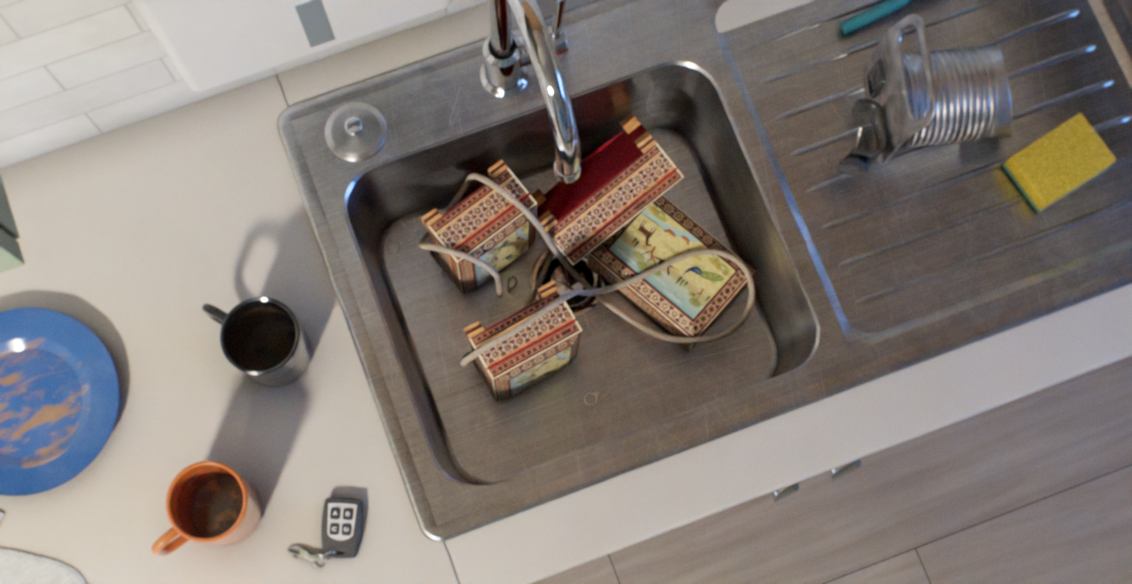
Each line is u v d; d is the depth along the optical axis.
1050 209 1.624
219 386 1.570
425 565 1.529
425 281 1.772
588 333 1.759
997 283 1.605
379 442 1.557
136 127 1.634
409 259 1.778
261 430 1.559
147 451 1.554
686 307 1.695
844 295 1.601
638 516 1.542
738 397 1.568
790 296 1.645
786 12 1.674
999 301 1.594
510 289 1.766
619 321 1.762
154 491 1.544
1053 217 1.622
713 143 1.729
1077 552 2.439
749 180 1.646
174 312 1.587
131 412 1.563
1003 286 1.604
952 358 1.582
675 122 1.793
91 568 1.526
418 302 1.766
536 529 1.538
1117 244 1.615
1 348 1.568
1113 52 1.666
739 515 2.448
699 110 1.729
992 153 1.638
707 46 1.657
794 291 1.625
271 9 1.260
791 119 1.645
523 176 1.800
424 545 1.534
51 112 1.540
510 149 1.716
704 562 2.431
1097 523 2.449
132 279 1.595
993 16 1.675
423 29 1.662
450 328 1.759
